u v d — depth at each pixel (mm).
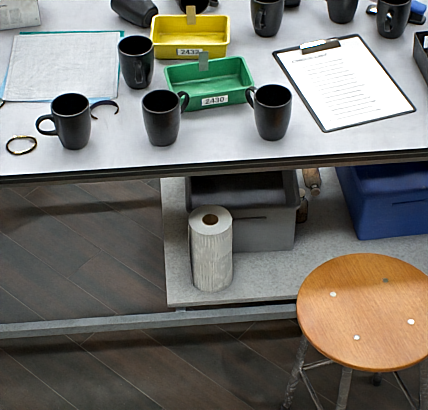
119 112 2204
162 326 2541
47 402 2605
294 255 2650
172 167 2082
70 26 2453
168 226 2740
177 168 2085
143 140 2133
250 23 2442
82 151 2112
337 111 2180
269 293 2556
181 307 2553
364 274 2215
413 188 2819
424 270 2600
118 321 2525
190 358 2696
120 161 2086
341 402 2162
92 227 3066
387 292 2176
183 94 2094
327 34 2400
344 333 2097
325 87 2243
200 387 2627
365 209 2592
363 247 2664
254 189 2832
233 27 2432
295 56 2331
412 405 2331
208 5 2456
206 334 2754
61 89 2261
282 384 2627
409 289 2180
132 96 2244
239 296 2551
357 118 2161
